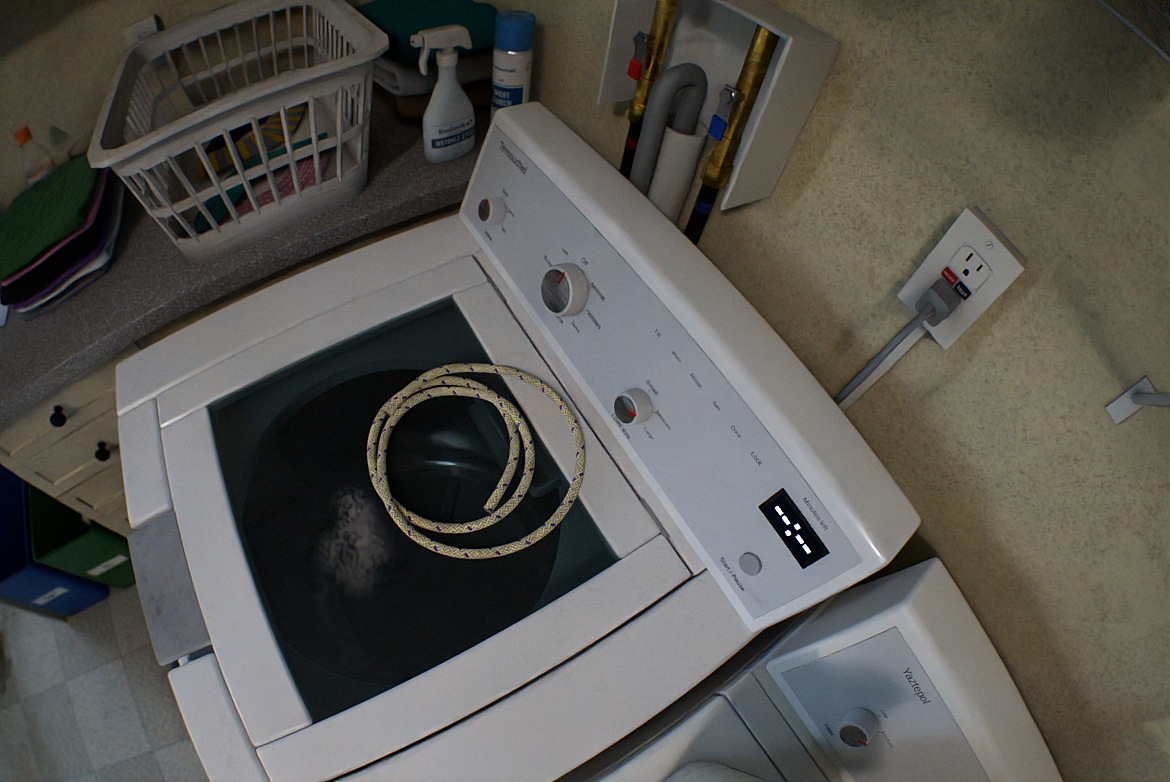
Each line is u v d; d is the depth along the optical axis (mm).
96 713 839
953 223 322
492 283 646
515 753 375
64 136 613
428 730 373
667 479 505
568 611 449
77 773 705
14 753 626
